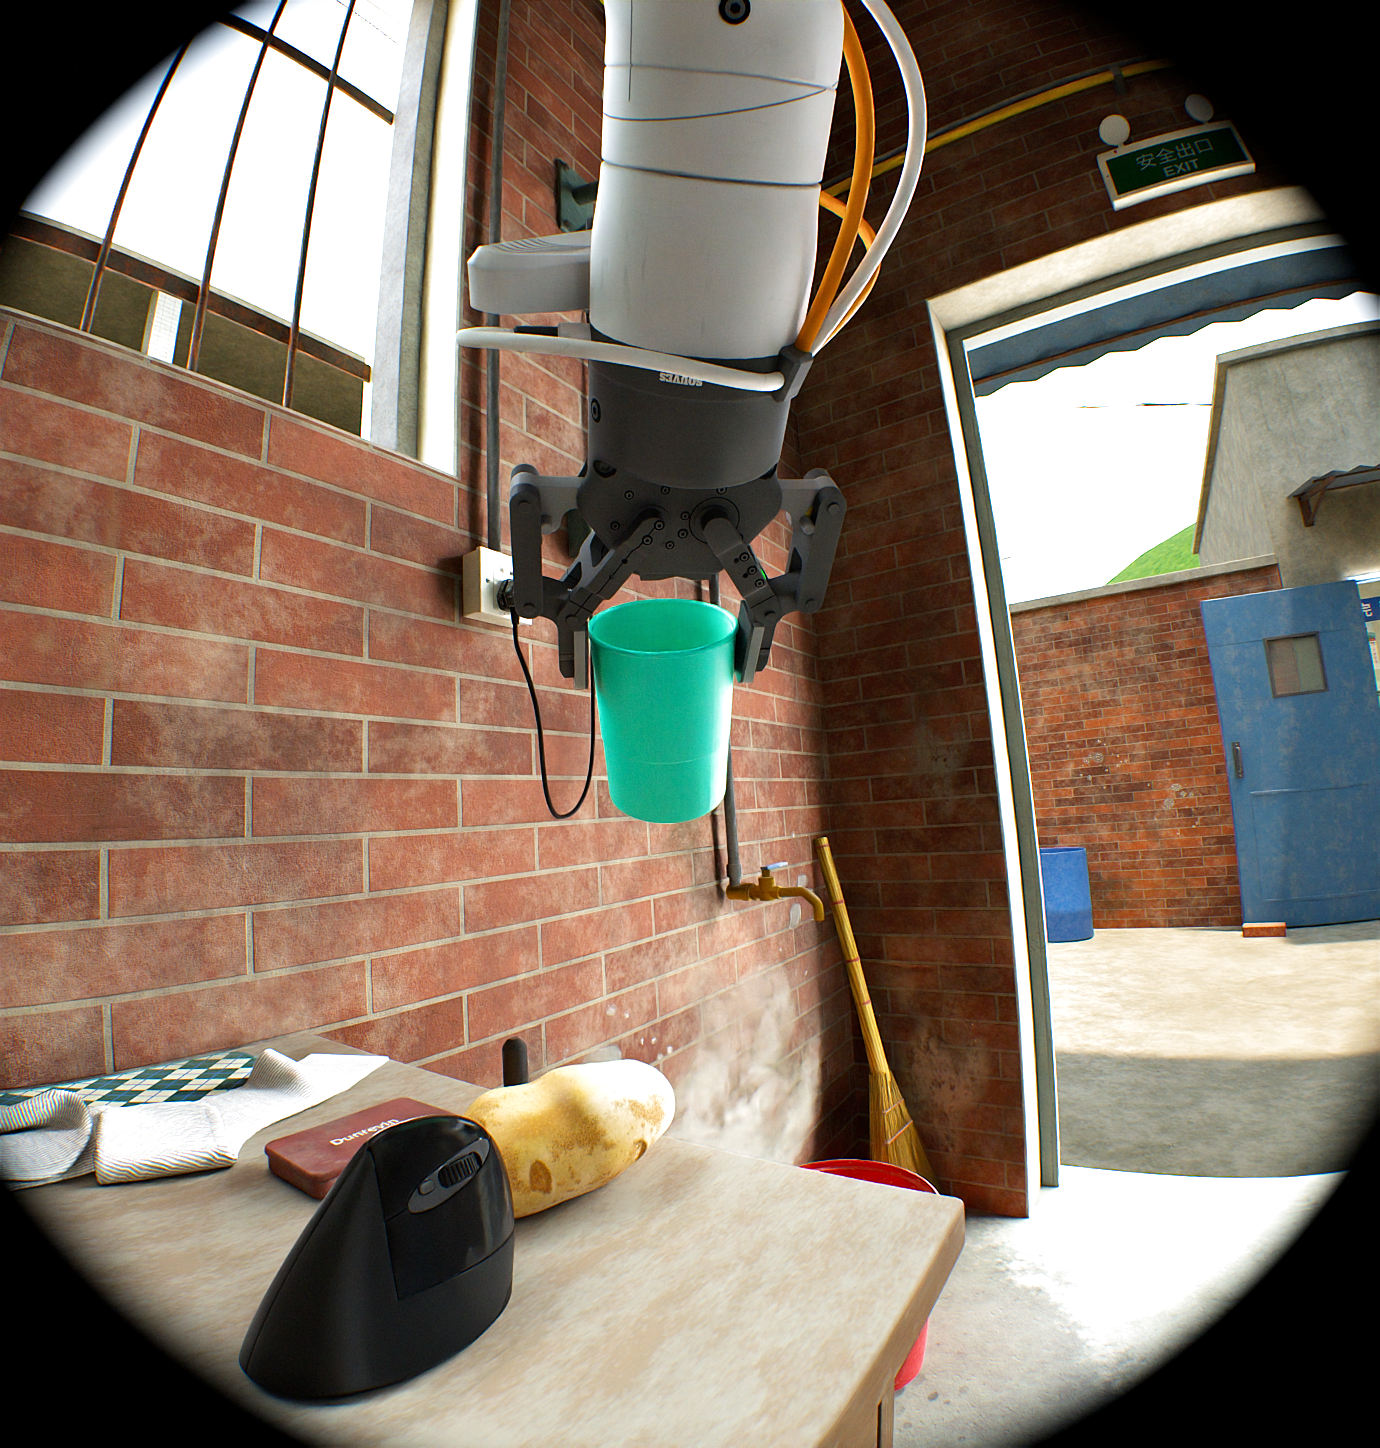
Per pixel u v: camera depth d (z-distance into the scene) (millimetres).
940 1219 294
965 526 1657
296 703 699
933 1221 293
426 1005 772
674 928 1169
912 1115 1599
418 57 1065
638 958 1083
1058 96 1508
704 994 1214
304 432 739
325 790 712
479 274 231
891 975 1664
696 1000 1192
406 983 756
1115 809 4498
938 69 1759
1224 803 4127
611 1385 208
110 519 571
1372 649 6724
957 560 1660
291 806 681
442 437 938
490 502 930
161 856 576
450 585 881
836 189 1846
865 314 1846
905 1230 289
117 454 579
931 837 1641
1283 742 3849
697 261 198
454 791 845
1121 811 4476
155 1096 460
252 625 671
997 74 1659
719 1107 1205
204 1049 578
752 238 196
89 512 557
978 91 1690
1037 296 1724
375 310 1087
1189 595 4335
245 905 630
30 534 516
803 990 1520
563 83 1229
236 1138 396
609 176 199
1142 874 4366
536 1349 227
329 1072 522
